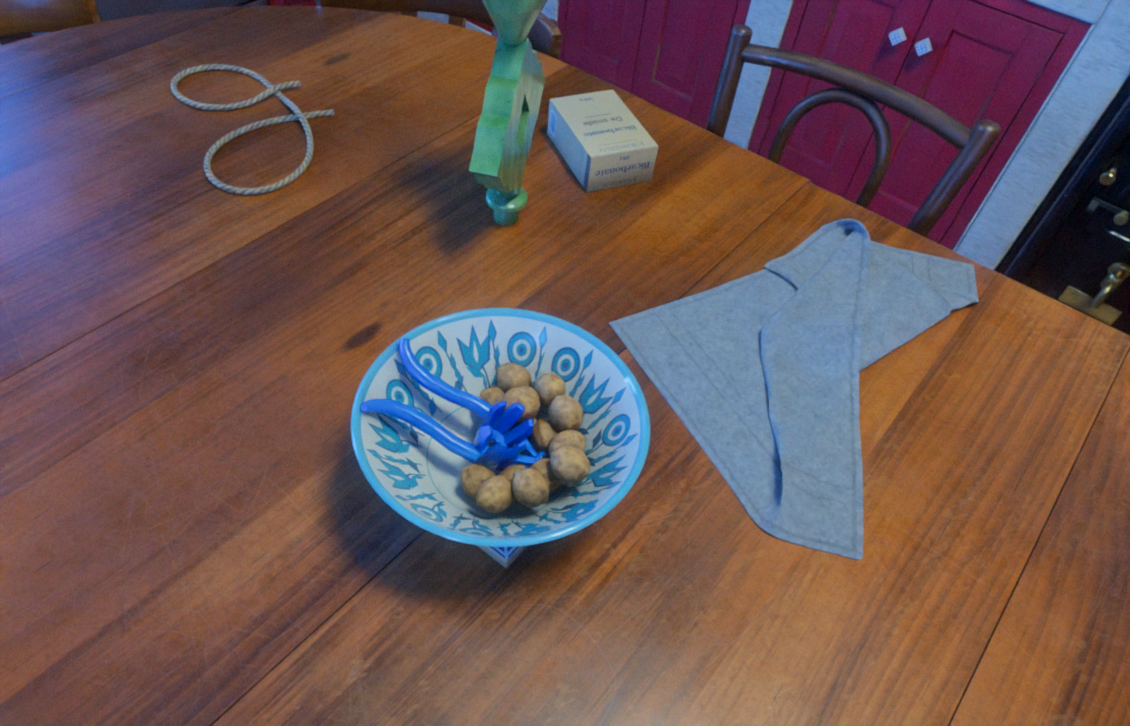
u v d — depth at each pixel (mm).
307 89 1193
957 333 935
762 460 797
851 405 843
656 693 643
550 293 938
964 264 1015
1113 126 1603
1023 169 1795
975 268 1014
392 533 722
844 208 1081
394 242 981
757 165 1134
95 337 853
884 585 717
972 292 980
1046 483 802
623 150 1040
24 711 606
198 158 1067
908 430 836
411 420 680
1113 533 767
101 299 889
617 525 741
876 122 1105
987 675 669
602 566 713
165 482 743
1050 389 886
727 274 979
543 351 754
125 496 731
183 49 1247
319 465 765
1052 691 663
